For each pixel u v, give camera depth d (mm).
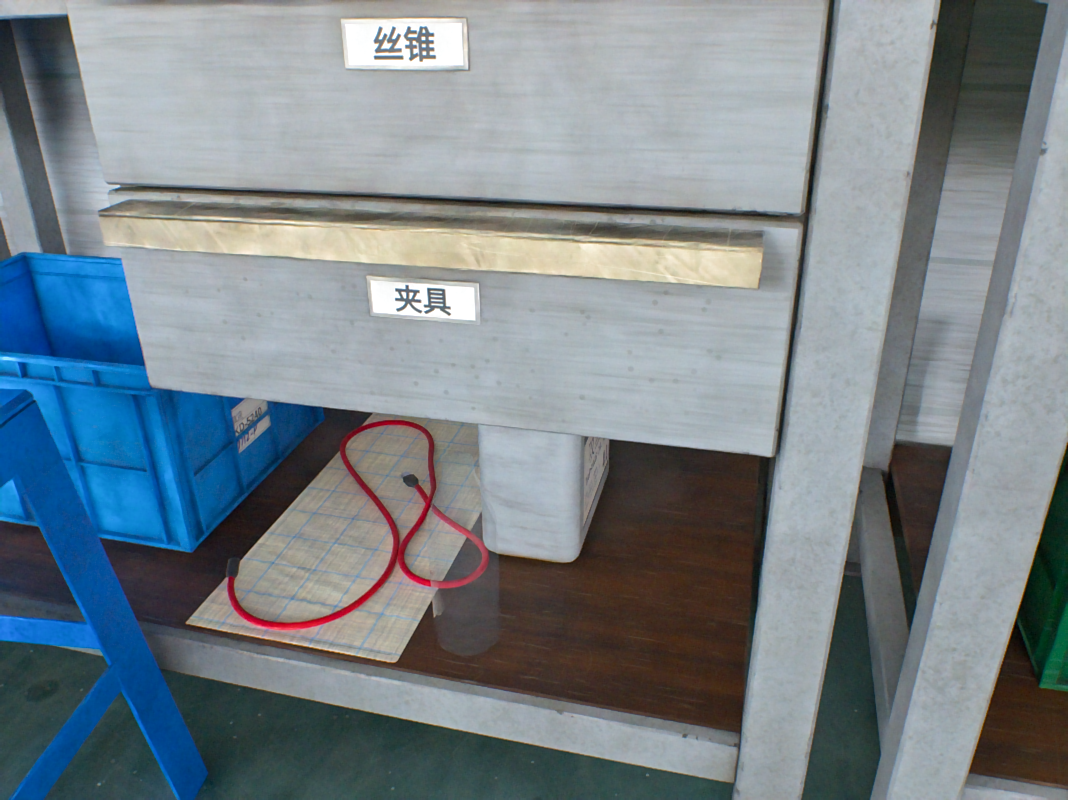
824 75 464
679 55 460
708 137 475
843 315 503
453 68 493
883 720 752
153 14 526
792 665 620
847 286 495
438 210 534
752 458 1093
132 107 557
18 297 1181
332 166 539
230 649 803
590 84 478
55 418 896
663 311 525
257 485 1036
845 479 547
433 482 1038
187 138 556
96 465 903
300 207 553
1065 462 741
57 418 896
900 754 632
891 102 448
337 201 551
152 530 931
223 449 969
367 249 520
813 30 439
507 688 754
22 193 1252
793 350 522
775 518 573
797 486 558
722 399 540
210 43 524
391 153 525
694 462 1087
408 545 940
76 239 1370
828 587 584
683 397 546
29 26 1229
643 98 474
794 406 535
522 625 825
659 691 747
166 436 861
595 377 556
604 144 491
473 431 1166
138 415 859
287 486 1054
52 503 674
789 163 470
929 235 960
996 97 960
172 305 617
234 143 549
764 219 492
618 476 1061
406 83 504
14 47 1201
